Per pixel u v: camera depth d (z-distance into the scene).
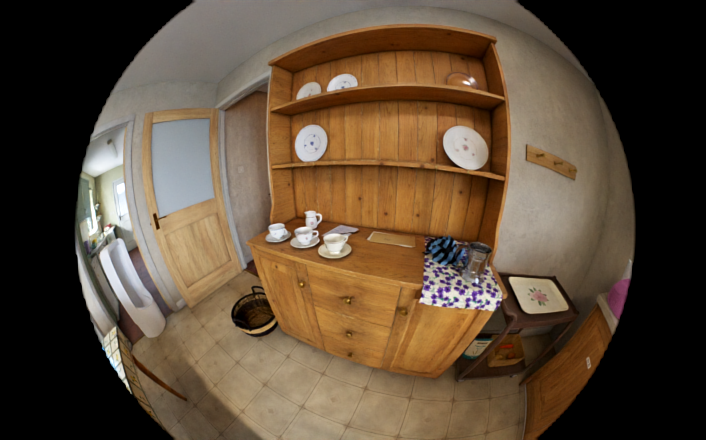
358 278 0.620
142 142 0.477
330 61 0.684
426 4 0.295
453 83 0.536
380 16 0.462
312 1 0.326
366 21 0.508
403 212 0.887
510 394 0.403
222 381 0.607
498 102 0.408
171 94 0.583
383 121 0.750
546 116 0.372
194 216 1.217
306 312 0.862
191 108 0.839
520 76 0.347
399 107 0.694
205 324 1.036
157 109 0.518
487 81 0.454
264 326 0.993
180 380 0.401
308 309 0.827
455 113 0.607
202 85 0.875
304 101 0.682
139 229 0.666
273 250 0.734
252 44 0.647
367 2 0.369
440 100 0.590
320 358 0.988
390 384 0.788
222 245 1.598
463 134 0.627
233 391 0.570
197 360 0.666
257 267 0.872
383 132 0.772
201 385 0.483
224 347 0.893
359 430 0.478
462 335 0.557
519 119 0.483
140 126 0.412
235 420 0.357
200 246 1.319
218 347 0.871
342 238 0.727
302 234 0.737
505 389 0.468
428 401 0.618
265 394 0.636
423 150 0.737
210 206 1.388
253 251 0.828
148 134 0.509
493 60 0.308
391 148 0.790
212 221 1.446
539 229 0.620
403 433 0.428
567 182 0.432
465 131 0.618
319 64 0.708
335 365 0.941
